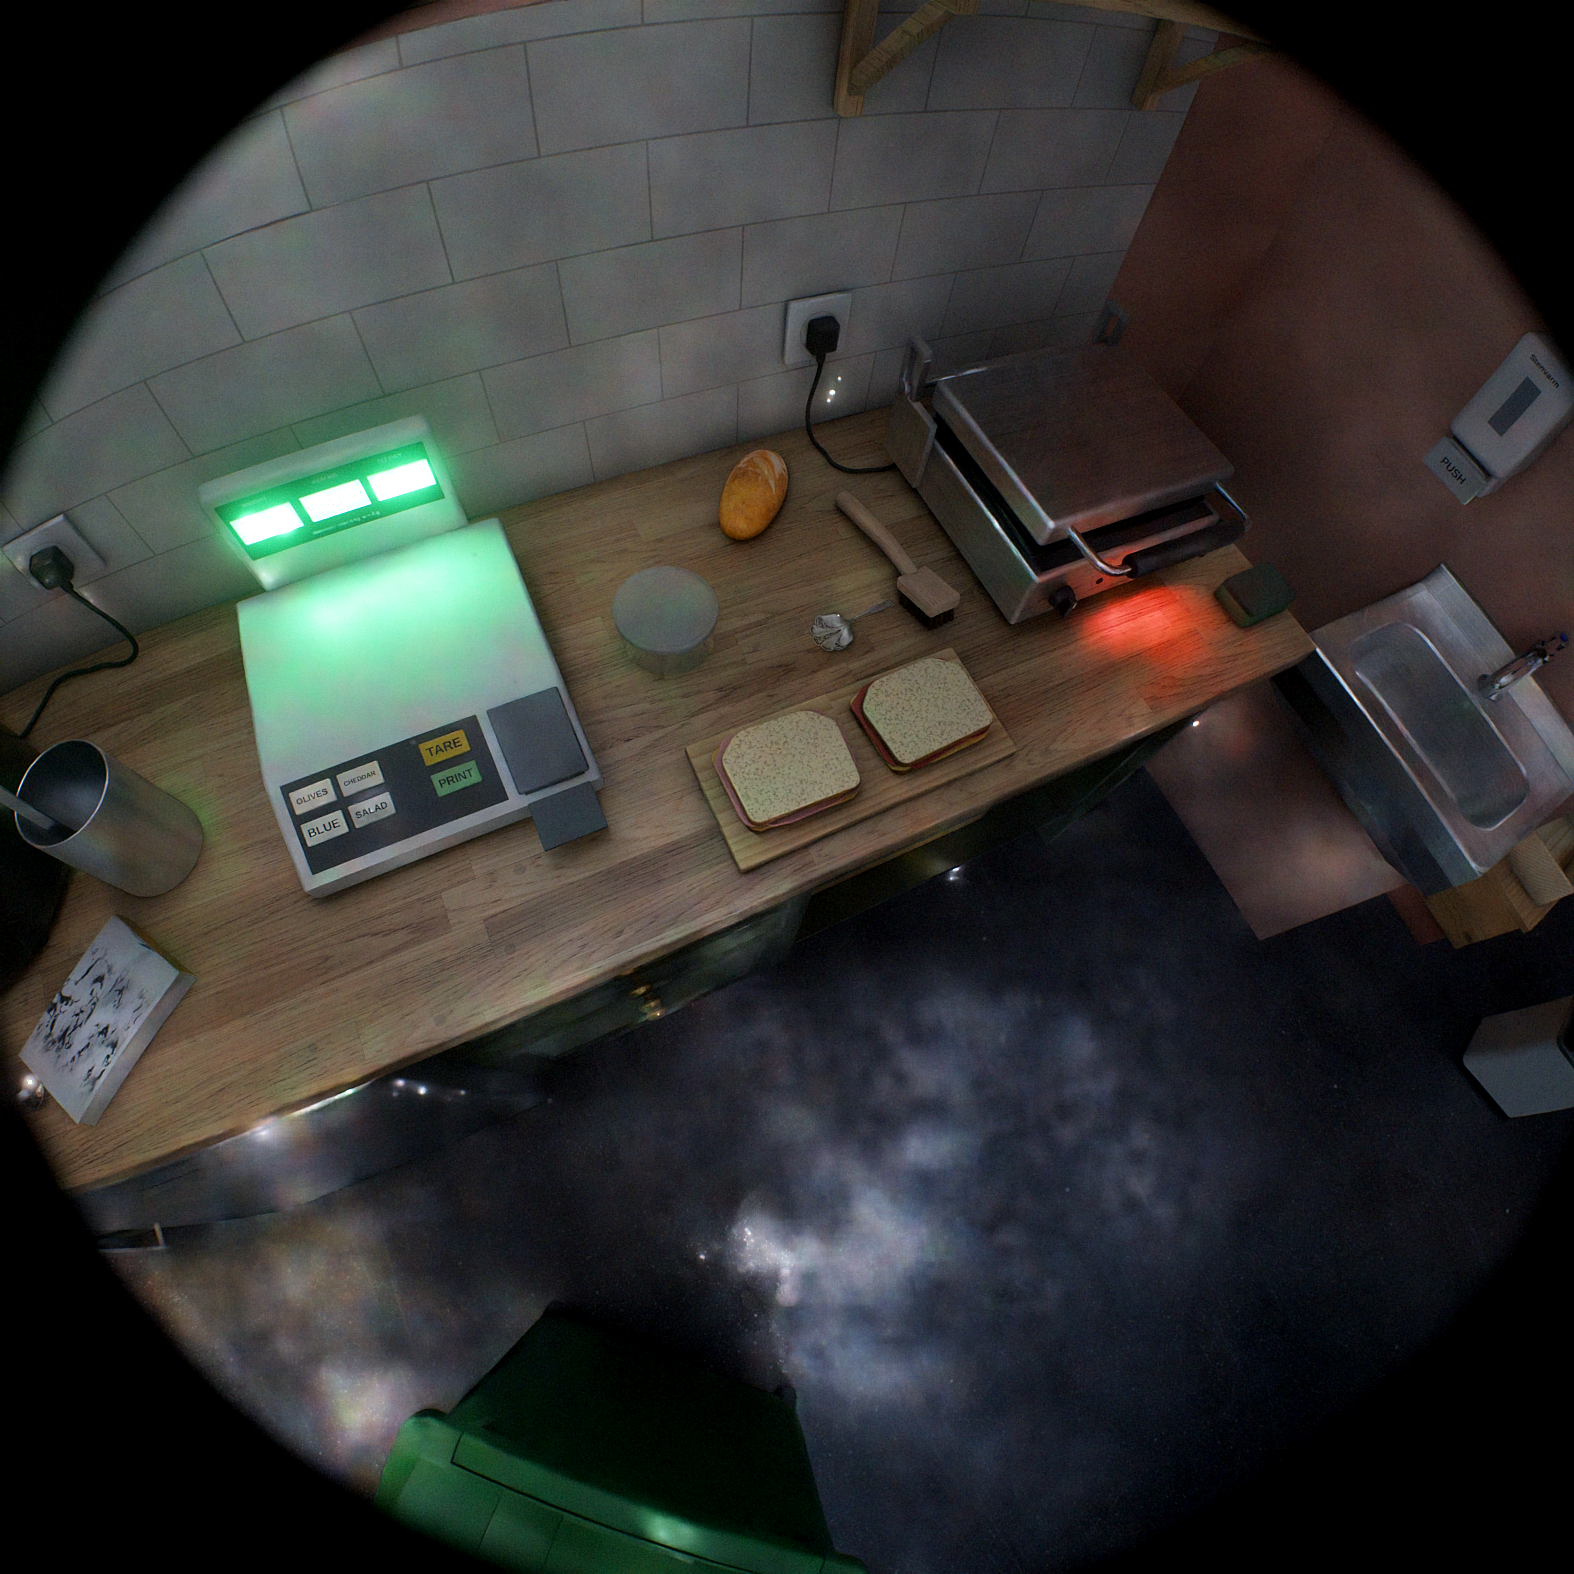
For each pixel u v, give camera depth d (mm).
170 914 673
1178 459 841
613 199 656
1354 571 1209
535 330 738
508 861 735
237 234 520
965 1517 1192
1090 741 865
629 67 557
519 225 638
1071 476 806
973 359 1062
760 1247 1373
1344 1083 1610
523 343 744
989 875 1742
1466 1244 1462
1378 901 1818
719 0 533
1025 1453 1251
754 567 921
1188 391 1375
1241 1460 1251
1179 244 1029
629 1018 1286
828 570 931
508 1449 625
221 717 765
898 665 882
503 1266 1308
